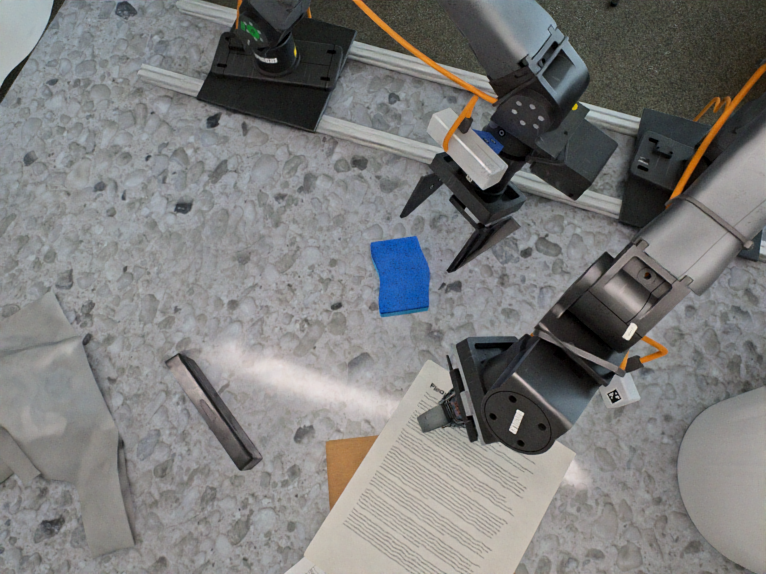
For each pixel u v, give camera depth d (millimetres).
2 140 831
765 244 745
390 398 710
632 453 687
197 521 669
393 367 722
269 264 767
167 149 823
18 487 683
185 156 819
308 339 735
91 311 750
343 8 1813
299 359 727
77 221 790
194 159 817
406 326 738
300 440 696
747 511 519
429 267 763
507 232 680
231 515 671
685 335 730
